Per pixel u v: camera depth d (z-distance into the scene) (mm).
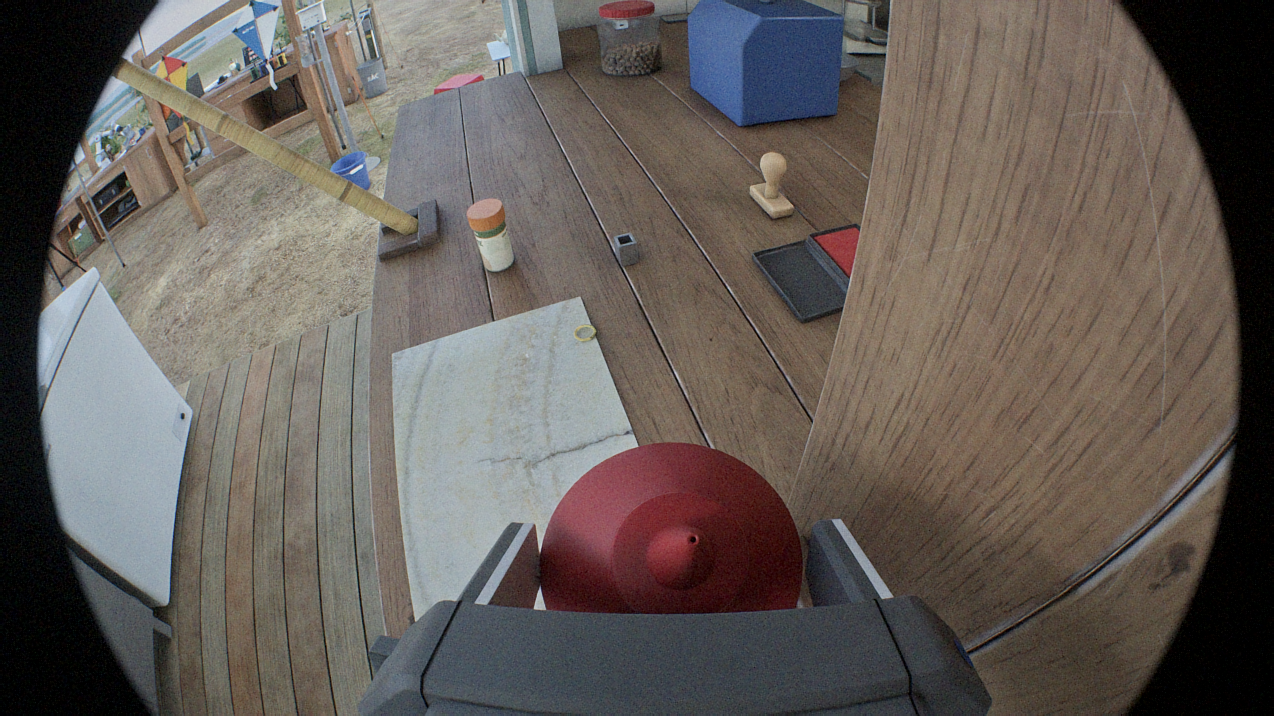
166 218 3356
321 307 2139
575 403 508
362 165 2644
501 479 460
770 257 622
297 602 1275
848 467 195
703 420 488
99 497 978
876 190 132
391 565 410
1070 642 85
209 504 1494
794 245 631
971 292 108
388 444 492
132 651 855
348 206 2713
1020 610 106
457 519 436
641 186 747
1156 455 61
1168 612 53
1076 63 56
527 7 1009
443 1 7683
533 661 79
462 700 71
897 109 111
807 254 623
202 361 2004
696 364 530
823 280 591
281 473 1582
